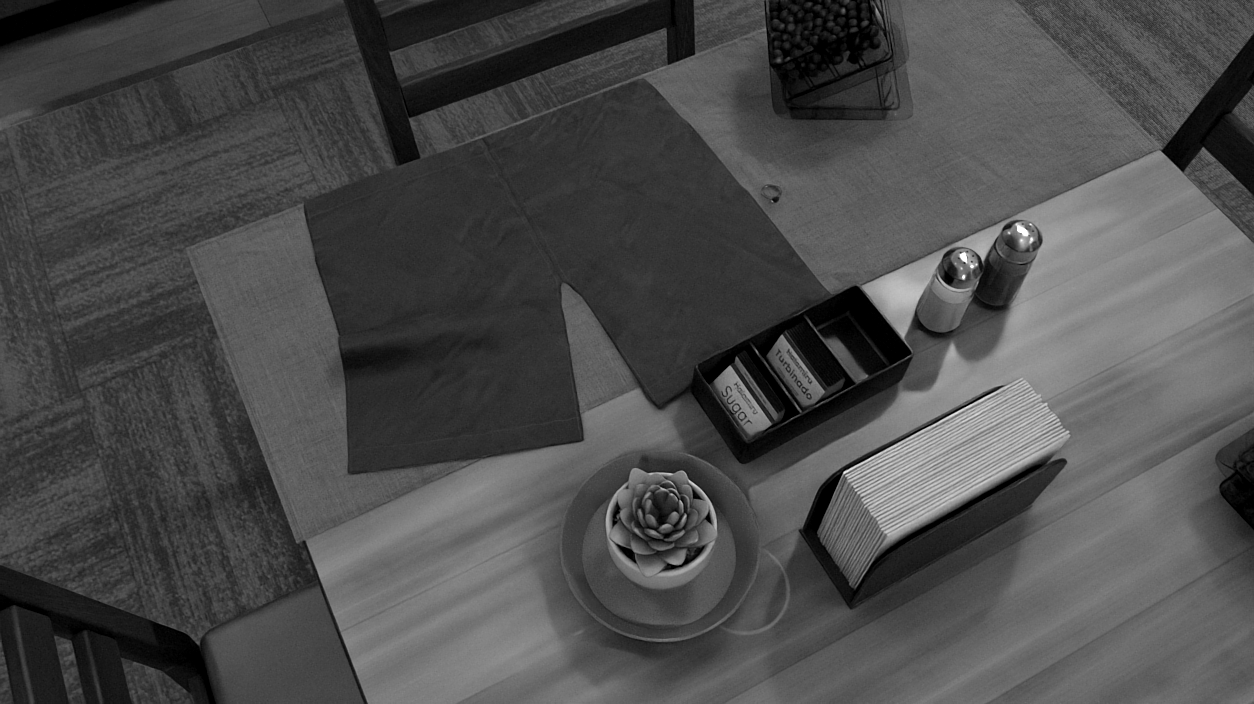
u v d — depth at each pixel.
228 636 1.079
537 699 0.776
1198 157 2.017
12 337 1.808
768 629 0.803
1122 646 0.797
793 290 0.956
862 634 0.801
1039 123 1.062
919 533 0.755
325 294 0.956
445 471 0.868
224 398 1.749
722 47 1.115
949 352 0.928
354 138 2.037
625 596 0.811
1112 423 0.893
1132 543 0.839
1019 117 1.066
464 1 1.195
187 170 1.996
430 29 1.201
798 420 0.851
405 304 0.948
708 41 2.172
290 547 1.618
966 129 1.058
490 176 1.023
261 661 1.067
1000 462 0.736
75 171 1.994
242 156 2.013
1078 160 1.038
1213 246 0.987
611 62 2.141
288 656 1.069
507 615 0.808
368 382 0.906
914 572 0.822
